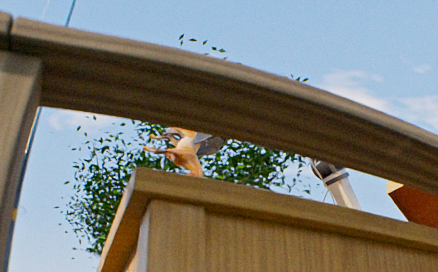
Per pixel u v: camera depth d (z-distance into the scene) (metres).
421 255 0.878
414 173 0.804
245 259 0.690
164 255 0.616
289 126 0.663
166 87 0.557
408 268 0.849
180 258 0.625
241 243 0.695
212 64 0.544
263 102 0.604
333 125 0.661
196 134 1.014
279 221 0.735
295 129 0.671
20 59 0.447
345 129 0.672
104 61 0.492
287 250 0.730
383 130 0.672
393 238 0.823
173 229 0.633
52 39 0.447
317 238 0.765
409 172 0.801
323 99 0.617
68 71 0.498
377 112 0.668
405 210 3.783
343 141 0.704
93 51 0.472
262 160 6.599
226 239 0.685
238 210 0.689
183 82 0.551
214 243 0.674
